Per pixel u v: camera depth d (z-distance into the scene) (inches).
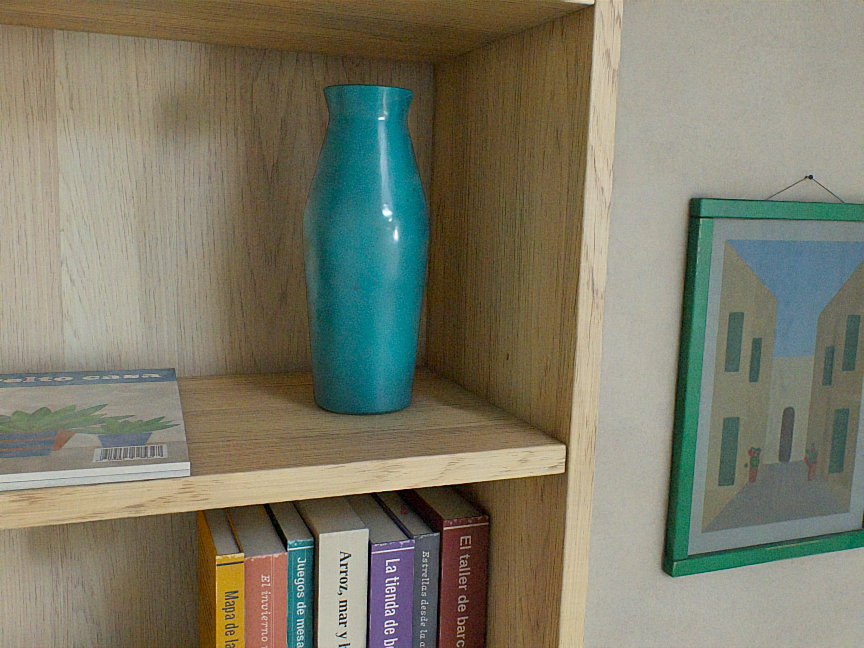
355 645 26.94
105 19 25.48
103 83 28.15
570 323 23.16
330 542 26.11
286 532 26.78
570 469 23.45
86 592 30.38
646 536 40.35
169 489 19.64
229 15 24.33
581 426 23.36
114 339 29.46
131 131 28.68
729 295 39.61
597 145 22.25
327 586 26.29
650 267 38.19
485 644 28.98
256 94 30.00
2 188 27.52
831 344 42.39
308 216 25.29
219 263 30.39
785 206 39.50
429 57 30.47
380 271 24.75
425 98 32.29
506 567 27.29
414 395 28.66
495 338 27.67
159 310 29.87
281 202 30.87
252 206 30.52
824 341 42.19
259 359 31.43
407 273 25.25
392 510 29.87
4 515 18.42
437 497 29.98
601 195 22.52
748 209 38.74
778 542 42.91
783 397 41.75
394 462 21.63
